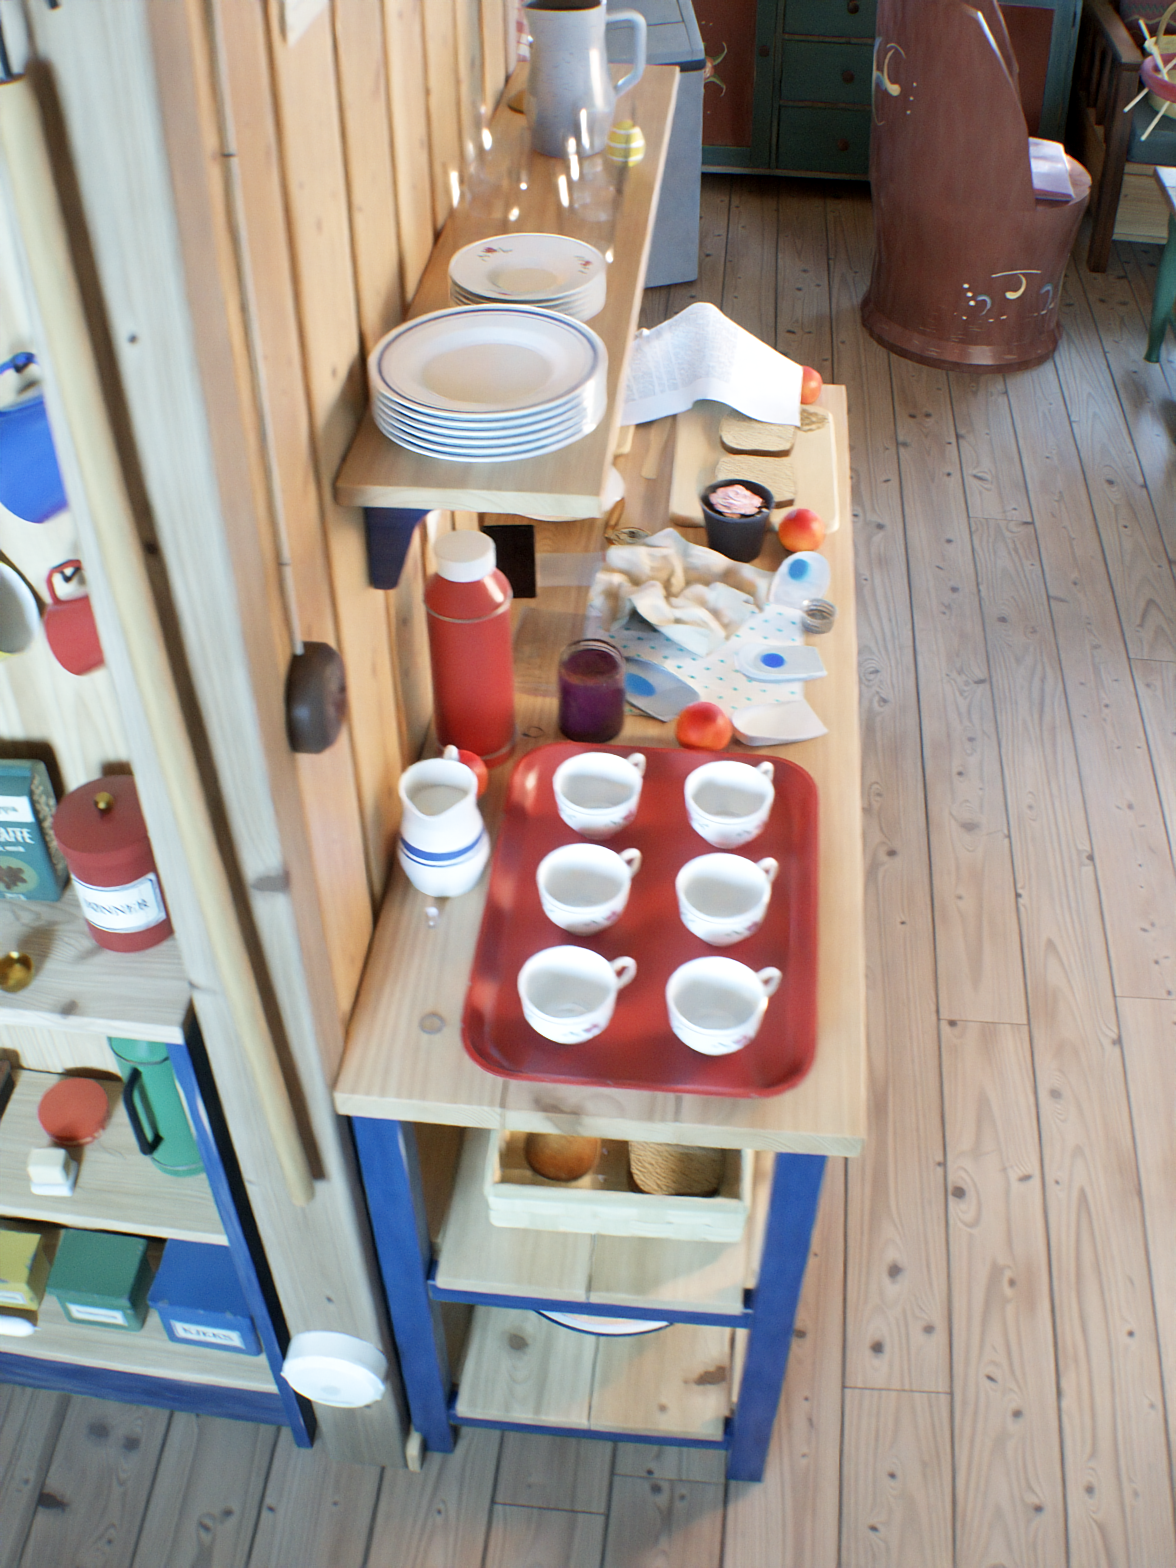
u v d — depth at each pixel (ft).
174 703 3.466
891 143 11.910
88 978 4.580
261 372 3.372
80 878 4.464
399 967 4.950
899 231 12.336
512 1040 4.733
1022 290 12.352
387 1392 5.840
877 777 9.304
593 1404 6.106
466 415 4.021
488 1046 4.704
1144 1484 6.177
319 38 3.628
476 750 5.512
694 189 13.306
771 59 14.344
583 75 5.541
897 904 8.584
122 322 2.957
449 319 4.427
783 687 5.885
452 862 5.029
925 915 8.522
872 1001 8.106
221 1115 4.948
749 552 6.405
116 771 4.707
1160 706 9.740
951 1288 6.904
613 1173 5.687
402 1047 4.726
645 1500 6.229
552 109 5.611
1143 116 13.542
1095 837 8.923
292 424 3.733
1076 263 14.368
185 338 2.972
